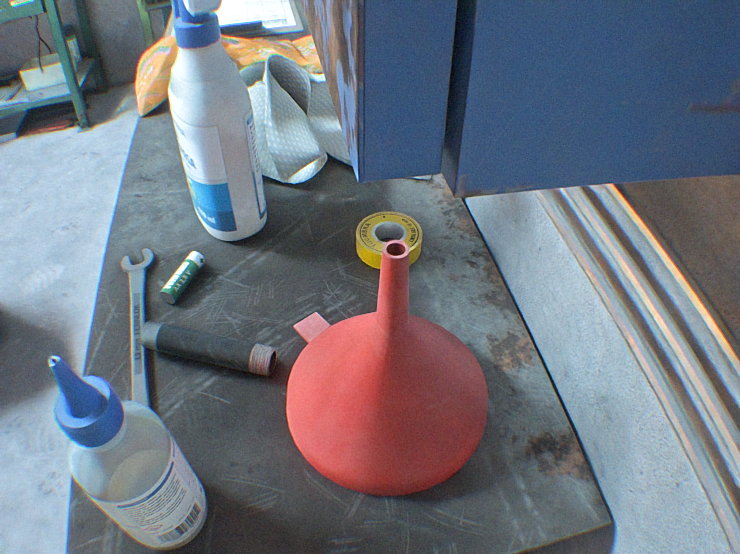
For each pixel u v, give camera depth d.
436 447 0.315
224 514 0.310
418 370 0.307
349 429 0.312
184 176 0.549
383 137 0.095
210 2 0.332
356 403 0.310
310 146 0.500
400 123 0.093
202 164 0.417
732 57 0.090
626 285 0.280
